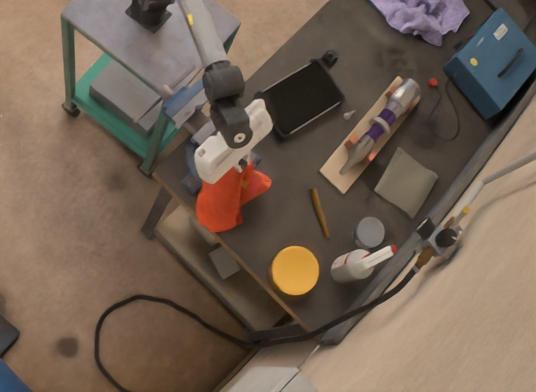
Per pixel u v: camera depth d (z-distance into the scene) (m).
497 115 1.977
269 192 1.935
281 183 1.940
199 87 1.832
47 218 2.798
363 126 1.955
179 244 2.597
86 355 2.711
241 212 1.926
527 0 1.987
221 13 2.017
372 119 1.895
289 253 1.835
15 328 2.706
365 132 1.952
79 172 2.828
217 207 1.862
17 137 2.852
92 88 2.564
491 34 1.906
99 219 2.797
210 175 1.615
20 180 2.823
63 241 2.783
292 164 1.949
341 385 1.479
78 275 2.761
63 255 2.774
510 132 1.847
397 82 1.979
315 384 1.653
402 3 2.002
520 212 1.298
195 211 1.927
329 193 1.935
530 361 0.822
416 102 1.969
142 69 1.987
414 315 1.428
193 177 1.926
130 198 2.811
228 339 2.719
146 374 2.698
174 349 2.714
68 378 2.696
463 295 1.255
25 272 2.764
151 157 2.556
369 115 1.961
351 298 1.886
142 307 2.741
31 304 2.743
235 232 1.917
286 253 1.835
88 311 2.739
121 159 2.836
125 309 2.740
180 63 1.990
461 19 2.024
